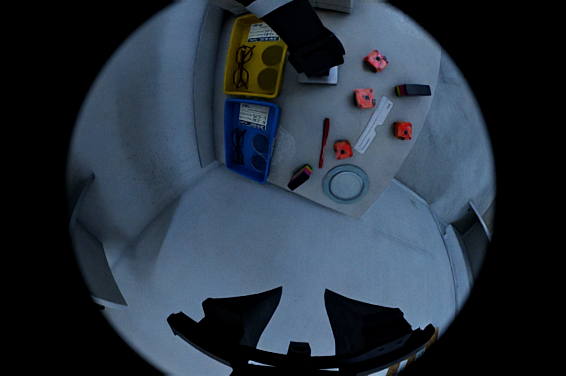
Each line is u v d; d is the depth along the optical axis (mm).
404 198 743
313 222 426
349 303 55
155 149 234
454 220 619
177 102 229
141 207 233
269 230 373
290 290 251
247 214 400
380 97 175
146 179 234
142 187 225
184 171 377
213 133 418
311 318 197
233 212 394
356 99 192
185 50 132
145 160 213
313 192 409
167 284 175
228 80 249
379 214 525
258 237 349
